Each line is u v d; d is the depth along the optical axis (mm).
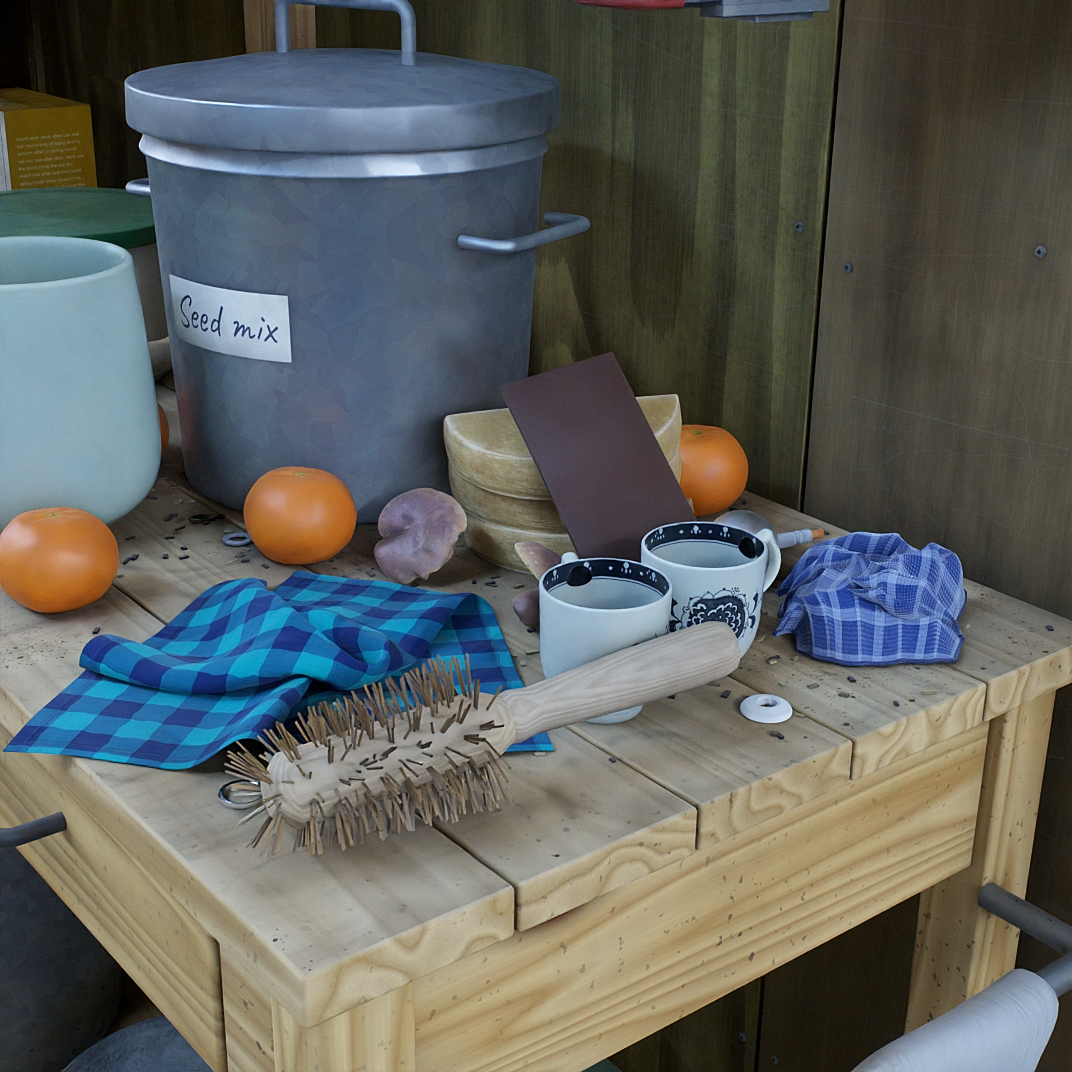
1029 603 939
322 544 935
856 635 849
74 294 908
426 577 923
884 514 1011
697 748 762
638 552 881
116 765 740
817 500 1053
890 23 926
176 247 984
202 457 1036
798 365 1040
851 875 861
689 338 1114
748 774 741
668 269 1115
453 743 681
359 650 816
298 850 678
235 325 969
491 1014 717
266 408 986
